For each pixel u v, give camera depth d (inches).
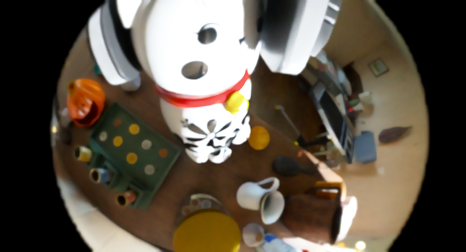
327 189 10.72
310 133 74.15
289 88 77.95
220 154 2.59
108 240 3.46
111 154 7.51
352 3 35.81
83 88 4.43
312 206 9.93
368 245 14.67
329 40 81.54
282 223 12.16
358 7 34.93
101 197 5.96
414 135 20.65
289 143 16.97
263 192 9.69
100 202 5.72
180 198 9.42
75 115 4.33
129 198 5.81
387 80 44.99
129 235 6.17
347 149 35.74
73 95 3.58
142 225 7.13
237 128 2.31
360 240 24.05
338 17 57.81
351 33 62.88
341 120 39.59
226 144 2.50
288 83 79.42
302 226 9.32
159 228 7.73
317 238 7.97
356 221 36.28
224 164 12.09
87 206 4.33
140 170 8.47
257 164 13.73
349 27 59.32
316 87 35.96
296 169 15.15
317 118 84.25
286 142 16.75
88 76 7.00
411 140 22.70
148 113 10.12
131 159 8.28
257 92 62.73
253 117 15.39
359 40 62.98
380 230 20.23
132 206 6.54
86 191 5.09
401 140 30.19
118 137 8.12
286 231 12.77
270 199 10.12
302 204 10.85
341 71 80.75
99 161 6.60
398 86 34.97
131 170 8.10
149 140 9.48
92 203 5.41
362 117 61.72
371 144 46.83
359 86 69.35
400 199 18.60
